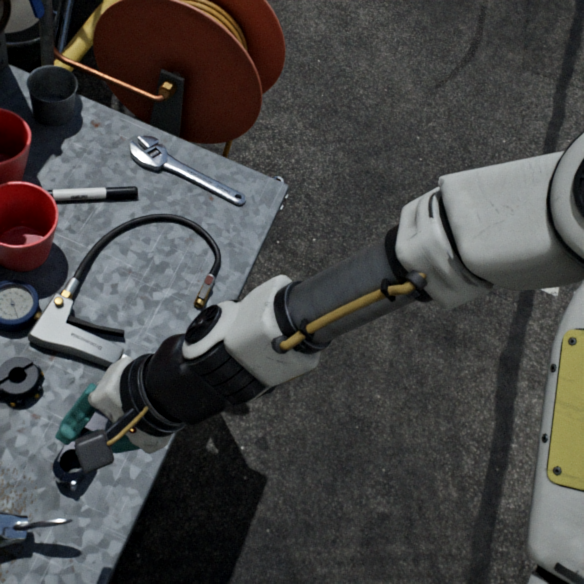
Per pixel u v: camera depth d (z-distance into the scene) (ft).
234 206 3.970
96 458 1.812
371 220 7.687
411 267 1.489
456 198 1.437
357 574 5.846
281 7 9.121
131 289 3.599
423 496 6.276
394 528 6.089
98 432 1.853
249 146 7.883
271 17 4.381
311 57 8.767
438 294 1.515
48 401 3.242
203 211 3.915
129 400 1.975
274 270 7.147
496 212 1.373
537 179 1.333
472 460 6.530
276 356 1.747
